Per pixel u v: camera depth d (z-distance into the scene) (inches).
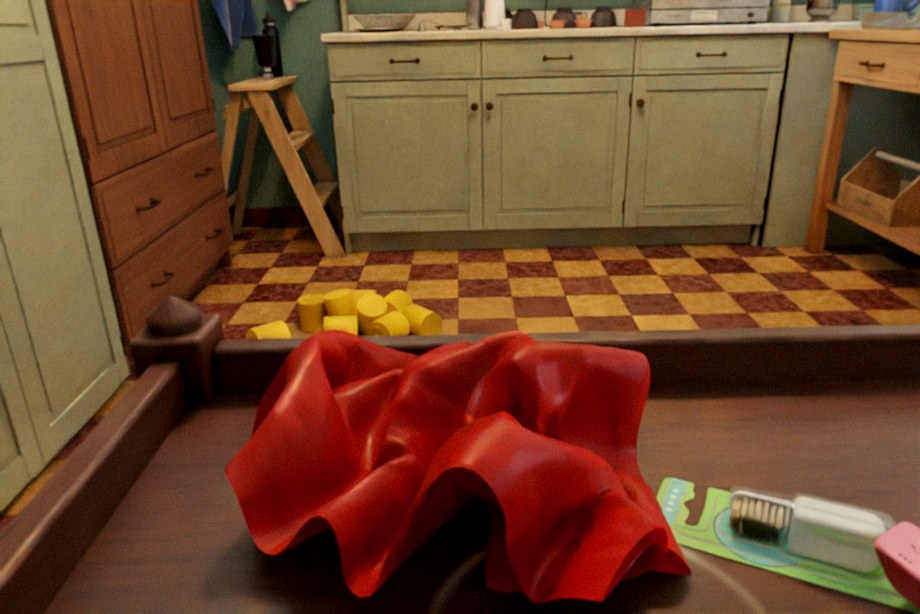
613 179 114.60
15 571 8.06
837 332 13.39
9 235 57.97
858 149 113.15
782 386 13.40
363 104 109.85
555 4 123.03
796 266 109.87
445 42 106.40
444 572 9.06
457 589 8.79
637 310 94.71
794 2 123.27
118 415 11.06
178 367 12.75
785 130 111.90
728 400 12.96
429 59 107.19
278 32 118.86
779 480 10.71
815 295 98.46
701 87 109.25
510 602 8.57
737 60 107.66
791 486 10.57
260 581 8.98
